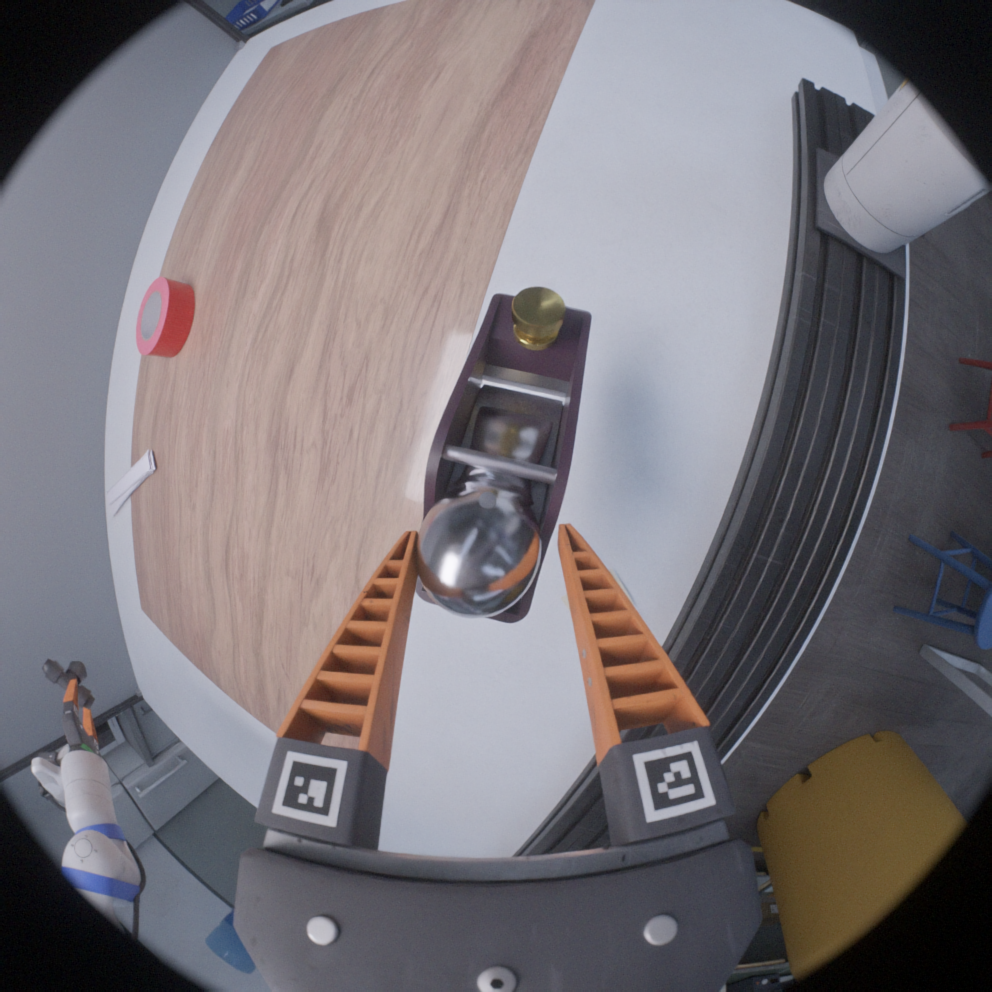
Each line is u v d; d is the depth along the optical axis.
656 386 0.287
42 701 0.384
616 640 0.091
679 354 0.278
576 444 0.312
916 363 0.779
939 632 0.829
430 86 0.283
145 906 0.515
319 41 0.301
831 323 0.203
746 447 0.271
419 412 0.342
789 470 0.231
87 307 0.412
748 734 1.138
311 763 0.062
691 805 0.051
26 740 0.302
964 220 0.508
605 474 0.309
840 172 0.145
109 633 0.626
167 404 0.456
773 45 0.161
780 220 0.228
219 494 0.437
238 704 0.518
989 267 0.505
